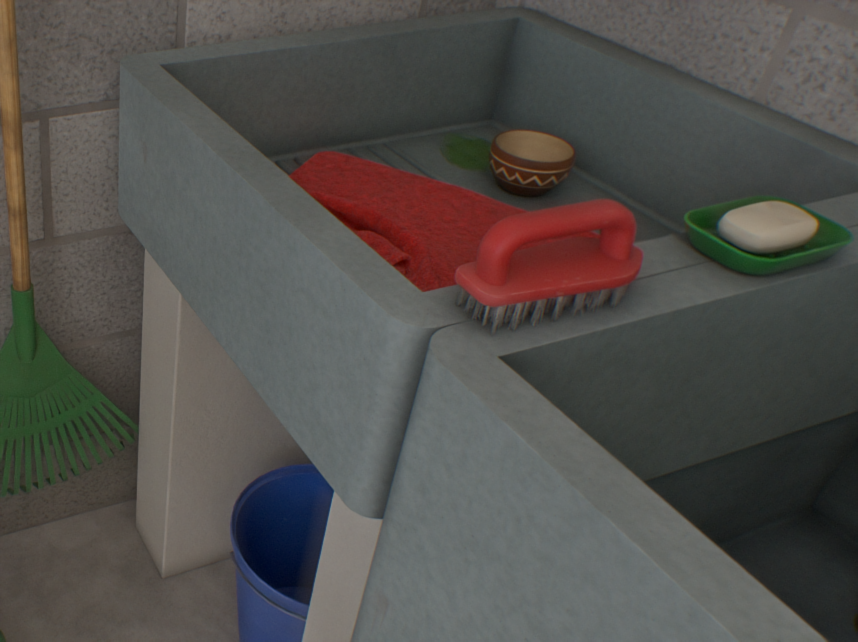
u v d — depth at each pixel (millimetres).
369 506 832
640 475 871
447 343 694
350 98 1299
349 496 843
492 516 655
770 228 768
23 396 1451
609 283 705
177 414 1405
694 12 1131
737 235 779
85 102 1272
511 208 1189
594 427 791
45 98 1247
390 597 811
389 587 809
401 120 1355
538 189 1196
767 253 786
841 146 981
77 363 1536
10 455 1512
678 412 829
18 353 1397
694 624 510
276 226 867
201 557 1636
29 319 1355
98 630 1546
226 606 1587
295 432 917
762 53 1064
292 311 872
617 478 581
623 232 706
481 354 683
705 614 502
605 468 588
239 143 975
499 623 673
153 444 1519
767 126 1025
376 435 786
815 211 865
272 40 1236
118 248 1432
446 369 670
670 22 1163
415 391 749
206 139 982
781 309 793
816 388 902
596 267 714
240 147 967
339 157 1295
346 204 1109
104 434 1653
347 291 774
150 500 1599
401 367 738
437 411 691
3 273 1382
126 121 1185
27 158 1288
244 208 921
